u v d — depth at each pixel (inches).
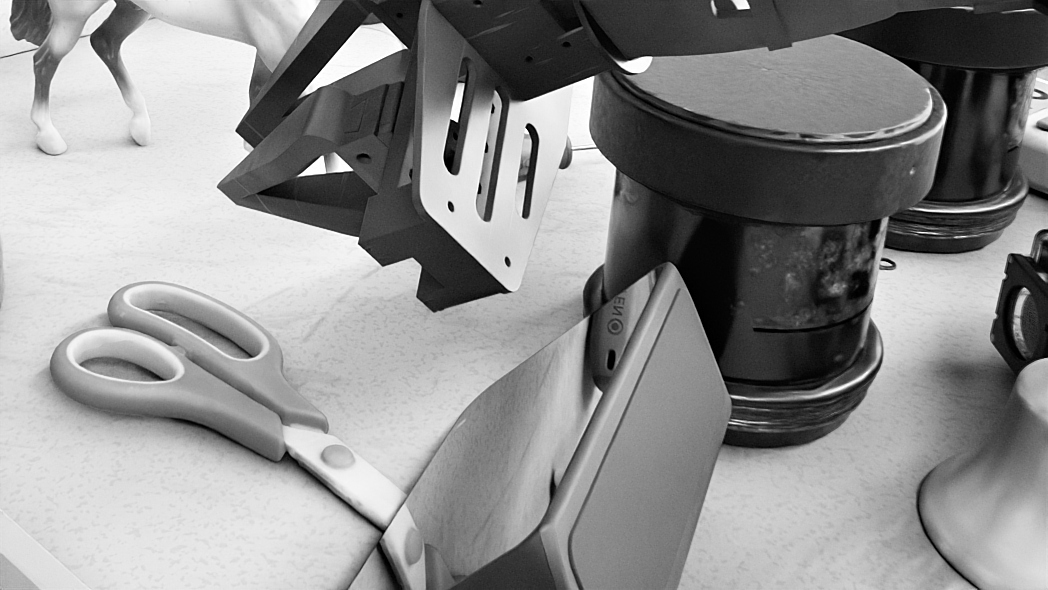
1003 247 23.92
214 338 20.44
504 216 14.36
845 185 16.69
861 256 17.85
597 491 12.66
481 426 16.58
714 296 17.88
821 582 16.14
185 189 24.86
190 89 29.12
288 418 18.20
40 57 25.37
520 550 11.77
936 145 17.44
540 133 15.55
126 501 17.03
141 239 23.11
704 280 17.88
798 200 16.74
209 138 26.90
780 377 18.06
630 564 12.80
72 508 16.87
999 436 16.64
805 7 13.04
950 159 23.01
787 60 18.93
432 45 14.49
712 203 17.08
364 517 16.91
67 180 25.02
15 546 13.99
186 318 20.91
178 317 20.93
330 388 19.38
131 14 25.36
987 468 16.67
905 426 19.02
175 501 17.06
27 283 21.68
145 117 26.27
